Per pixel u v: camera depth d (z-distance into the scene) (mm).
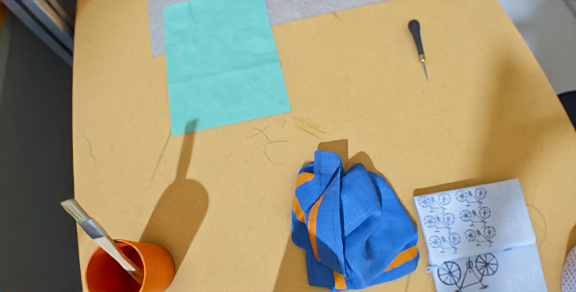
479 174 465
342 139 492
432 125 494
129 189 478
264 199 465
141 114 520
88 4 613
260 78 533
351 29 560
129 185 480
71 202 302
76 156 500
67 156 667
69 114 712
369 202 415
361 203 415
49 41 592
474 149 478
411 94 513
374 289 419
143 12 595
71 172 668
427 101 508
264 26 567
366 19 566
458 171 468
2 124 486
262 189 470
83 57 567
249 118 509
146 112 521
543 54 1409
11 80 528
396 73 527
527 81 515
